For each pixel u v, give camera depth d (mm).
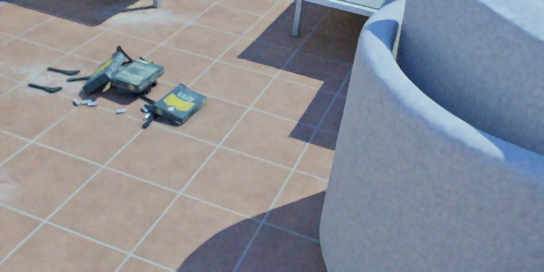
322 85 2532
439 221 1125
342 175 1421
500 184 1004
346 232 1417
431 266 1187
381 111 1183
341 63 2726
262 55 2705
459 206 1078
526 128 1082
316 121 2287
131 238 1666
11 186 1790
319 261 1673
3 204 1723
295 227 1778
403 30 1448
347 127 1383
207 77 2479
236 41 2797
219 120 2217
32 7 2861
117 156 1969
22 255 1572
